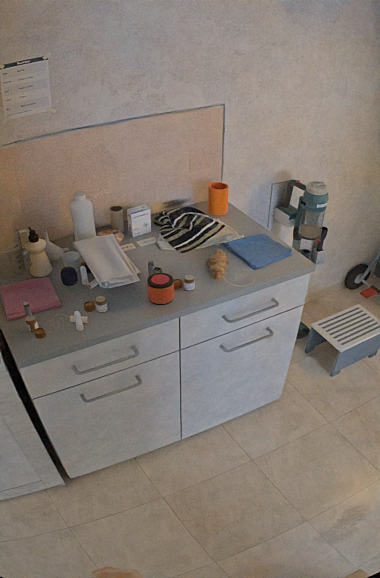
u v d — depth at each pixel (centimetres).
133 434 176.9
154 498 180.4
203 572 149.0
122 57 144.0
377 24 176.0
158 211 188.5
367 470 186.5
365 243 270.5
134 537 164.1
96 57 140.0
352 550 151.0
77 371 137.5
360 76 192.5
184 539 163.6
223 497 180.5
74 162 159.6
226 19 149.4
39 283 151.5
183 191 188.3
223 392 186.6
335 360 241.5
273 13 154.6
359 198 243.3
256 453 198.3
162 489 184.1
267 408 218.5
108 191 173.0
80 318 134.0
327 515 169.3
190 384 172.5
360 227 258.8
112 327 137.7
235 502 178.2
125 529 167.3
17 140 146.3
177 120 167.4
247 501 178.4
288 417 213.7
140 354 149.7
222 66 162.2
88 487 183.9
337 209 240.2
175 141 172.6
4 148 144.4
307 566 147.3
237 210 189.8
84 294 149.5
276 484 184.7
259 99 178.4
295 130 196.2
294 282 163.6
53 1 118.9
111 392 149.4
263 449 199.9
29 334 135.2
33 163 152.7
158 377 161.2
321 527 164.4
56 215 169.0
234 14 149.1
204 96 167.3
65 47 132.9
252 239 170.4
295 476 187.4
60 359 135.3
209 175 189.2
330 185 226.9
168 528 168.1
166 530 167.3
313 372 235.6
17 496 177.2
